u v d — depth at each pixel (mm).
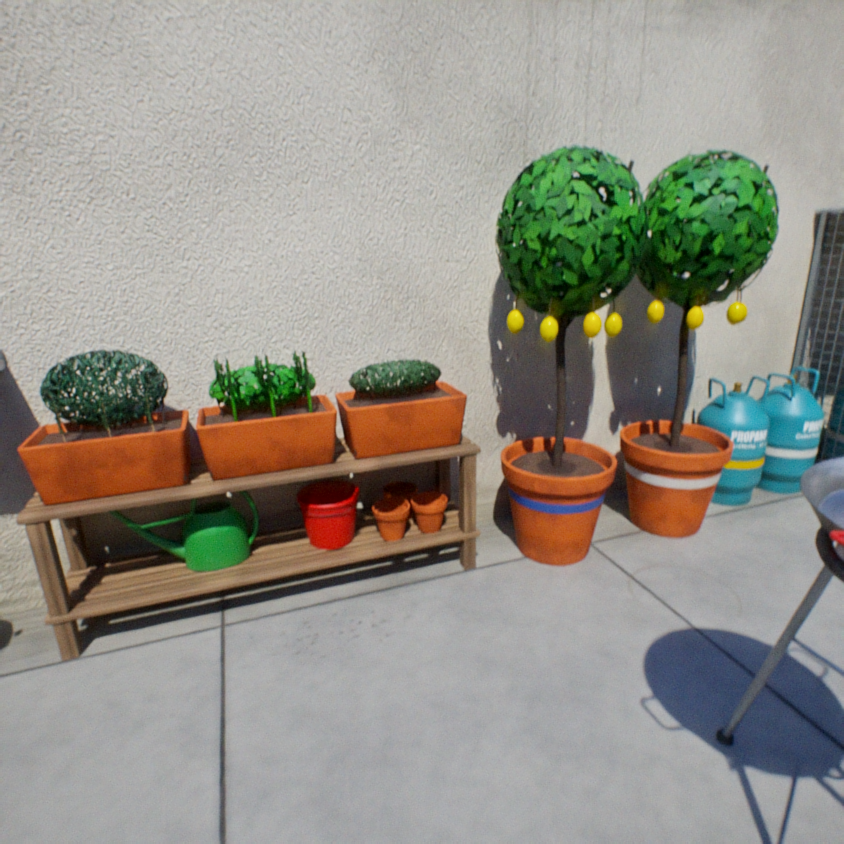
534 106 2040
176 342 1867
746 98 2325
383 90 1856
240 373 1809
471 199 2061
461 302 2164
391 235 2002
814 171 2553
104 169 1665
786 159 2482
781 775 1289
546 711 1481
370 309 2053
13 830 1212
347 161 1882
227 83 1706
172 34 1627
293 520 2192
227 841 1178
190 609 1938
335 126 1839
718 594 1943
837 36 2386
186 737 1431
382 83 1849
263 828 1203
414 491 2215
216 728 1456
